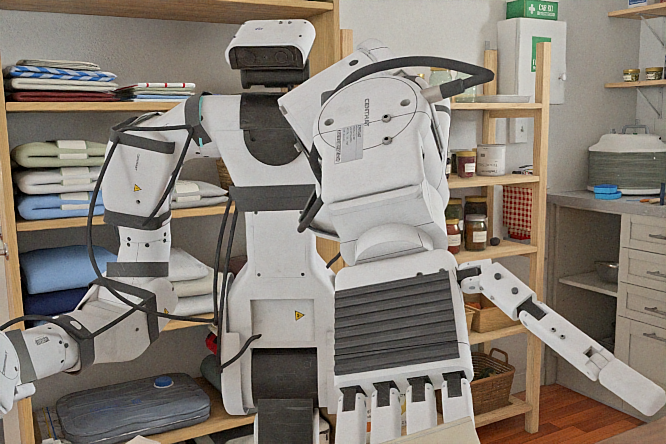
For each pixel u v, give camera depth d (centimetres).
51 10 178.4
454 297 38.0
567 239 294.6
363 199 39.9
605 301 313.3
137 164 102.3
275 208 105.3
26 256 175.0
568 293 299.4
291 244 107.0
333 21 184.6
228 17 194.8
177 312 173.3
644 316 254.4
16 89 155.5
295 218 105.8
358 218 40.7
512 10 261.0
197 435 179.1
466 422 18.0
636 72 293.1
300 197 104.7
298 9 182.7
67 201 157.3
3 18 177.3
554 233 292.7
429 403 34.7
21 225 150.8
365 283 40.4
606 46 297.8
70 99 154.8
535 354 252.0
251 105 102.2
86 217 158.7
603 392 282.4
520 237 273.3
